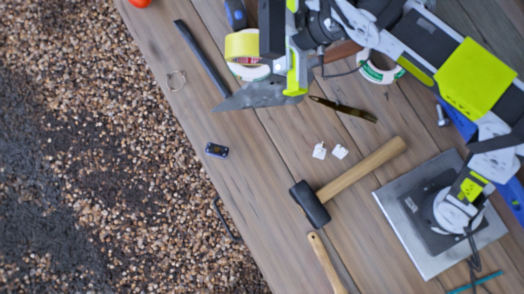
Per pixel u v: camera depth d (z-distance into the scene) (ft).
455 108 1.815
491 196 3.204
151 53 3.366
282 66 2.261
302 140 3.259
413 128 3.290
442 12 3.383
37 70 6.334
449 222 2.868
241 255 5.894
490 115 1.714
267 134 3.262
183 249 5.892
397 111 3.313
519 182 3.052
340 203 3.174
